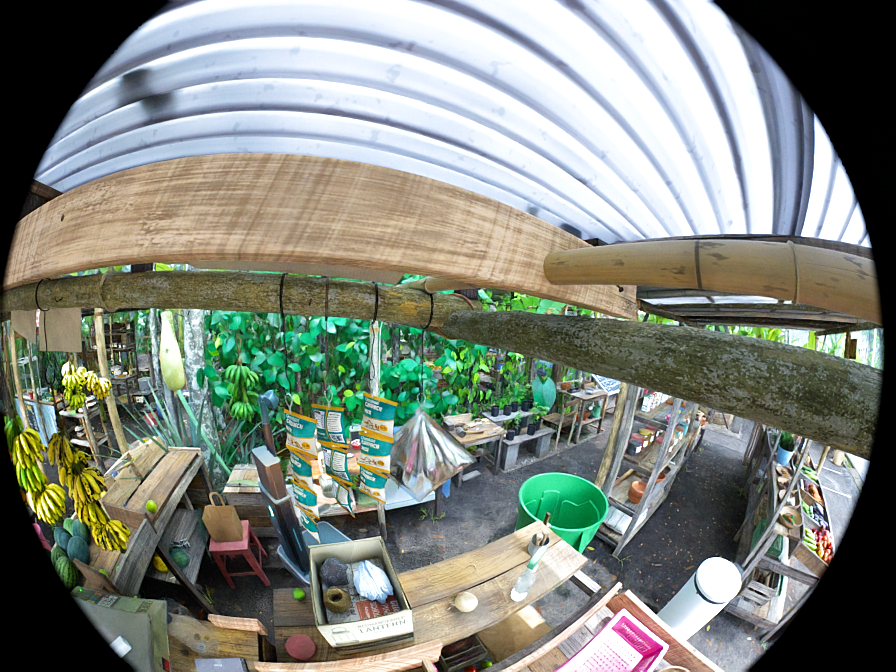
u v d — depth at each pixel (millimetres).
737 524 1061
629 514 1420
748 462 1834
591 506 1429
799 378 55
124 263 89
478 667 535
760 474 1298
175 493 815
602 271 169
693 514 1543
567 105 110
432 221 173
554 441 3717
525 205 288
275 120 129
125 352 2496
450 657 551
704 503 1619
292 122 136
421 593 617
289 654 279
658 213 195
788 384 64
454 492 2555
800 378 54
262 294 390
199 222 105
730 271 79
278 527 1094
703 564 575
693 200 152
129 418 2369
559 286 238
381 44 69
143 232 83
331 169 137
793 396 58
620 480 1783
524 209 292
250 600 882
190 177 92
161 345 684
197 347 1602
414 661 342
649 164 130
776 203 61
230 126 113
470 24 57
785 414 64
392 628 386
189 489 1196
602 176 184
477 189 260
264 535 1479
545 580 643
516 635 688
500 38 64
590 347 246
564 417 3631
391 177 155
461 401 3354
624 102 86
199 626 194
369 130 165
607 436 3759
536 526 940
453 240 183
